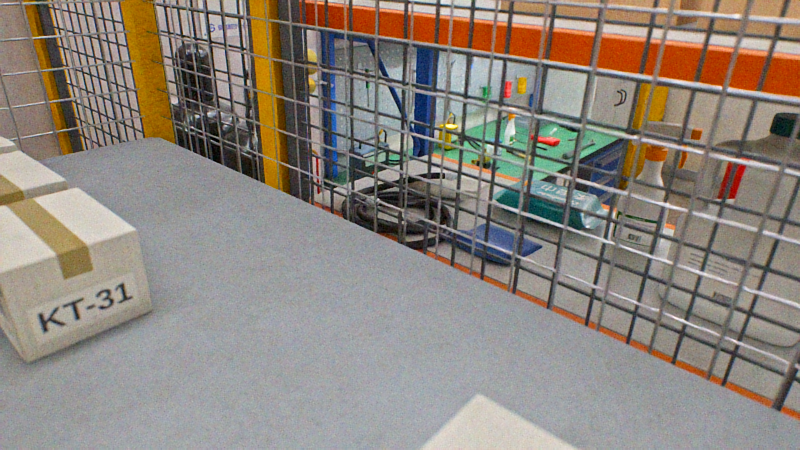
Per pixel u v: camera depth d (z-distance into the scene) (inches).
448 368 18.75
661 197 35.90
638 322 30.20
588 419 16.86
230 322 20.70
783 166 15.51
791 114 27.27
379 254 25.76
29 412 16.43
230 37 79.20
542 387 18.06
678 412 17.23
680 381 18.52
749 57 20.73
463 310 21.87
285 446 15.59
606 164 133.94
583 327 21.09
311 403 17.10
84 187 31.83
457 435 12.62
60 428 15.92
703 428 16.67
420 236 38.69
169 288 22.65
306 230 27.76
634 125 176.44
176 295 22.21
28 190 22.69
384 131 103.36
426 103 52.25
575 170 19.77
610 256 36.90
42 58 60.78
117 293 19.87
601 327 29.81
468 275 24.30
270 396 17.32
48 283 18.00
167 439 15.68
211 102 60.91
